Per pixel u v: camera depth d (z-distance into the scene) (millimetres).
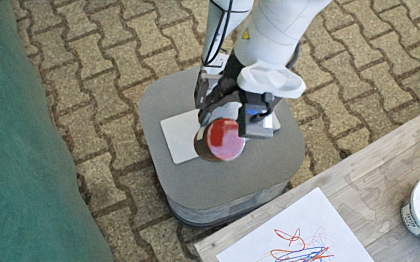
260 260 705
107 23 1713
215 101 564
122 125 1504
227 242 719
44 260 694
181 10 1744
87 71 1608
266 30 450
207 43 818
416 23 1727
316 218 737
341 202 751
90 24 1711
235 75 510
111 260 1212
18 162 824
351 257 706
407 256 707
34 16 1733
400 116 1523
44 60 1631
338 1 1776
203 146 606
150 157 1451
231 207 1284
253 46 470
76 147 1465
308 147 1468
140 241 1323
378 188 763
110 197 1384
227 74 524
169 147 1134
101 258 1112
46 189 894
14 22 1626
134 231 1337
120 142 1474
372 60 1635
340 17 1732
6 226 571
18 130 911
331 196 756
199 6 1754
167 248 1311
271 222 734
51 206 832
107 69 1614
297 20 432
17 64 1244
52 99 1552
